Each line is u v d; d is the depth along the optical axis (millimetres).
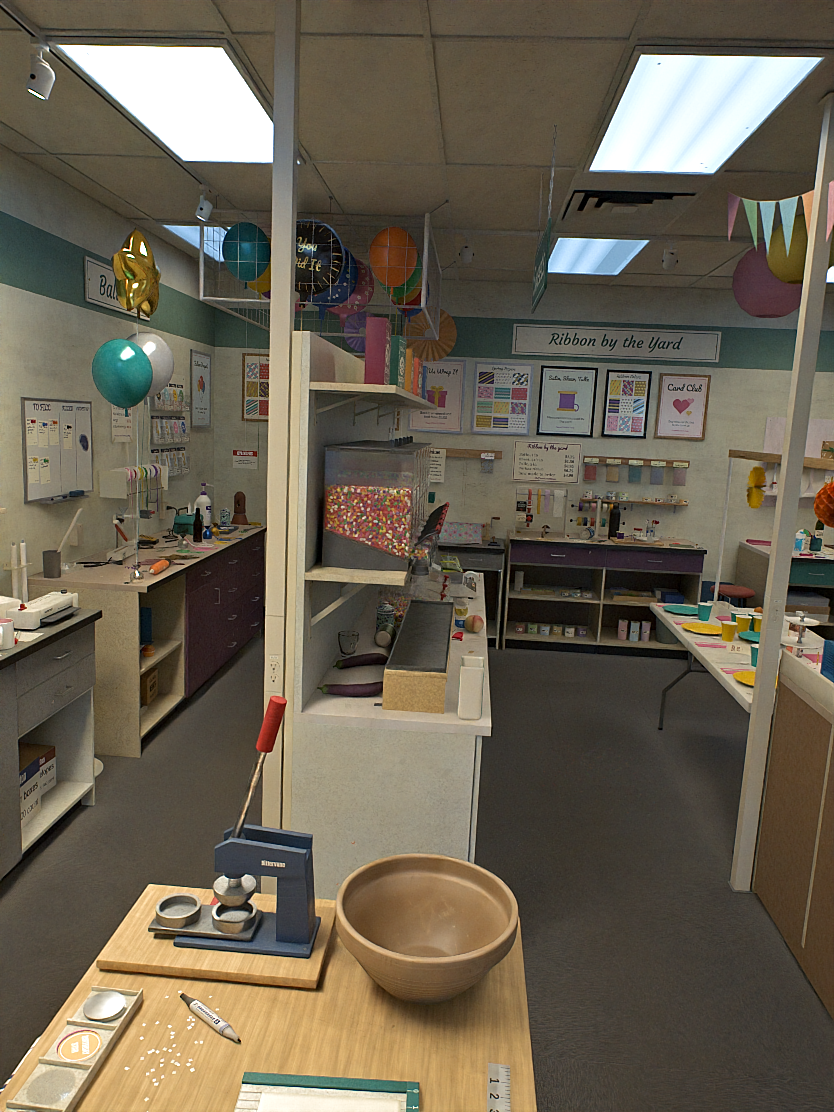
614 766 4326
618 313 6514
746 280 4247
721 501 6696
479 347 6639
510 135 3258
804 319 2830
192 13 2382
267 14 2366
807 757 2767
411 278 4678
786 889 2876
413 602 3491
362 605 3852
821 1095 2216
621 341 6536
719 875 3301
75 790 3541
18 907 2877
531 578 6909
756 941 2880
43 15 2437
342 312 5324
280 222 2273
